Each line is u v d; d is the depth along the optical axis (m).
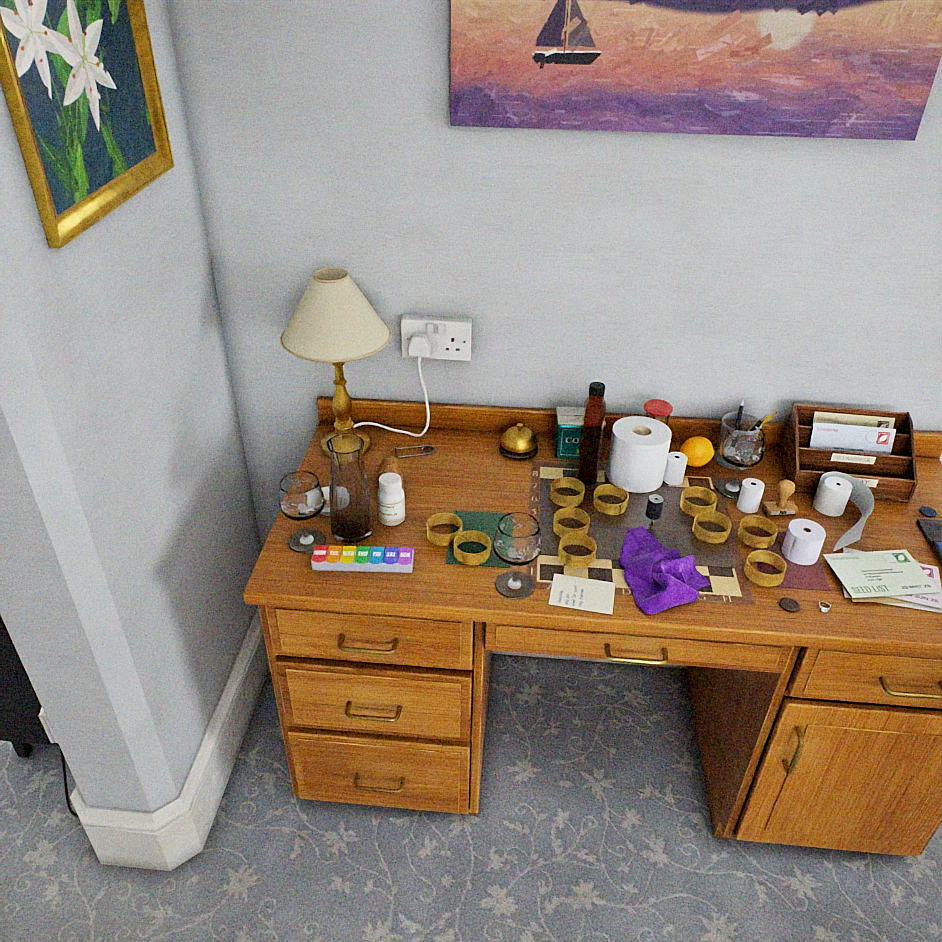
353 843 1.839
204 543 1.779
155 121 1.414
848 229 1.552
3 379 1.106
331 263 1.694
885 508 1.650
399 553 1.488
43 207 1.105
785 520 1.616
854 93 1.396
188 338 1.627
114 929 1.683
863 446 1.696
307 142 1.557
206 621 1.819
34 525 1.246
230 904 1.726
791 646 1.407
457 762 1.688
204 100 1.530
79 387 1.240
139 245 1.400
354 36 1.443
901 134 1.426
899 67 1.367
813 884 1.771
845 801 1.638
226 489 1.892
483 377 1.815
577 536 1.539
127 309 1.373
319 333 1.570
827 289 1.624
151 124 1.407
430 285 1.701
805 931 1.691
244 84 1.507
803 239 1.572
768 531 1.585
